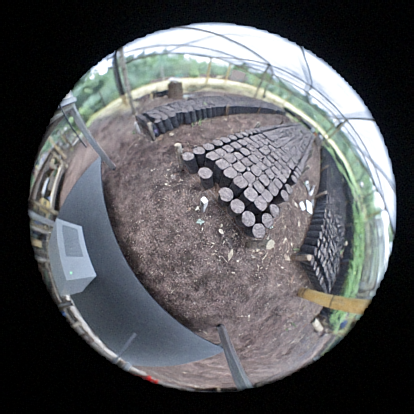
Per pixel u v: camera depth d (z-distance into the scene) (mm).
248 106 1266
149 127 704
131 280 302
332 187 899
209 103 1058
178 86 1312
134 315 226
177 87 1330
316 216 756
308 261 498
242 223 537
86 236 301
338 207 778
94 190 399
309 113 12663
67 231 163
